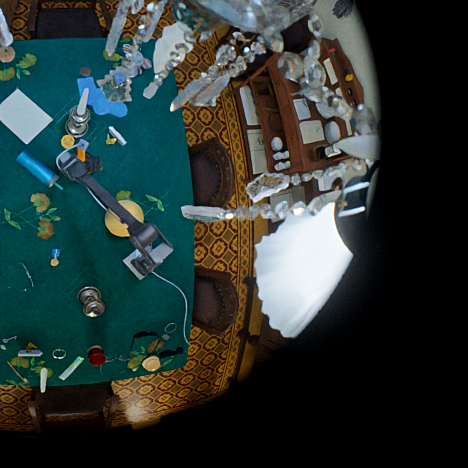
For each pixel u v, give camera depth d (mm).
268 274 153
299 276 125
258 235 1934
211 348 1628
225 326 965
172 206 1346
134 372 1056
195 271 1332
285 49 1813
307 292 111
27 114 1485
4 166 1424
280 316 116
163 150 1434
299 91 1468
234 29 2058
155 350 1098
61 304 1211
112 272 1256
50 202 1368
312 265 116
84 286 1238
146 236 815
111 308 1196
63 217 1346
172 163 1412
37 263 1279
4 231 1328
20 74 1571
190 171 1389
